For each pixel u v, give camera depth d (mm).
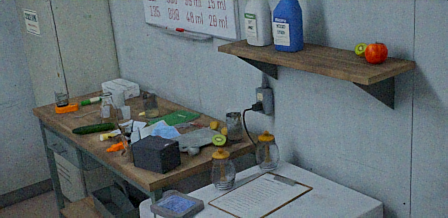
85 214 3176
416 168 1782
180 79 2851
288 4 1864
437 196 1744
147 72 3129
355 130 1953
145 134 2507
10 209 3928
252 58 1955
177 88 2901
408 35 1672
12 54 3772
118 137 2537
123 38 3262
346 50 1870
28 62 3673
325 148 2104
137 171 2170
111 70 3393
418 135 1741
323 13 1927
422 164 1758
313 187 2024
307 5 1979
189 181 3072
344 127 1993
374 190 1957
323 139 2099
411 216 1852
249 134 2275
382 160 1889
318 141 2125
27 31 3506
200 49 2622
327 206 1886
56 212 3825
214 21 2440
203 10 2486
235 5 2292
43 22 3214
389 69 1614
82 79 3293
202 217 1891
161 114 2787
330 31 1923
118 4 3195
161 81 3023
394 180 1870
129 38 3198
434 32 1598
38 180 4076
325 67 1695
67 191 3744
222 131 2412
